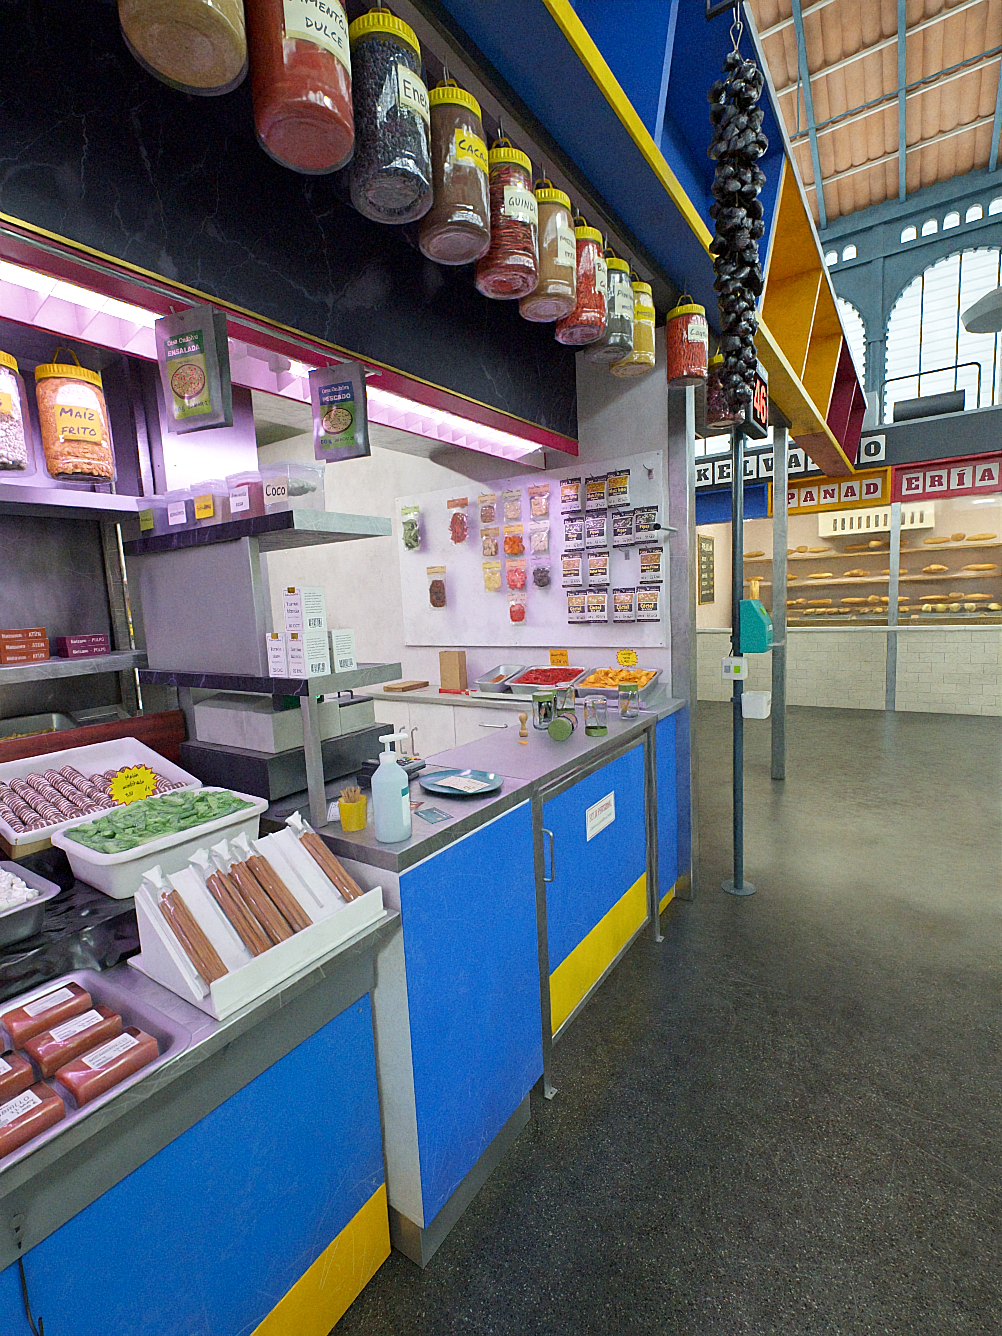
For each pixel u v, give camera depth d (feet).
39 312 3.878
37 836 3.767
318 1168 3.654
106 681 6.305
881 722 18.868
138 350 4.369
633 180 5.089
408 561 10.883
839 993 6.662
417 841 3.928
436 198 3.571
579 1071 5.761
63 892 3.604
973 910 8.160
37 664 4.926
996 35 27.805
